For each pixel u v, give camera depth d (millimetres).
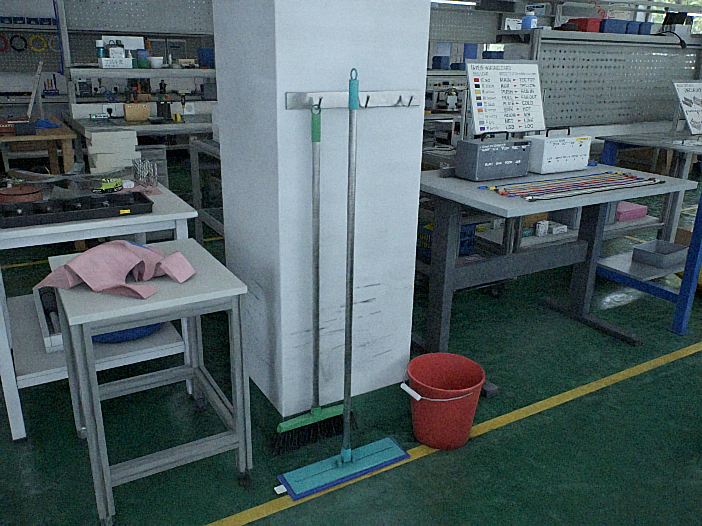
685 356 2705
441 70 5423
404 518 1724
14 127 3695
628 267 3217
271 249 1800
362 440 2070
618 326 2996
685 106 3200
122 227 1993
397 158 1860
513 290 3434
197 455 1717
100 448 1558
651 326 3003
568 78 3215
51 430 2090
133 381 2048
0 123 3706
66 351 1896
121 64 4130
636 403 2326
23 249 3967
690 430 2162
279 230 1728
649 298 3357
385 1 1681
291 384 1910
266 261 1851
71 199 1980
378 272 1955
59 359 2080
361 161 1796
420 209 3125
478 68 2576
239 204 1985
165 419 2166
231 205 2057
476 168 2411
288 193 1705
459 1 5952
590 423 2192
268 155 1711
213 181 5474
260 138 1744
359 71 1704
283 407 1923
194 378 2145
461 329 2929
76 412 1972
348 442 1891
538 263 2777
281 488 1822
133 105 4117
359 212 1847
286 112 1629
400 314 2058
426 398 1934
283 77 1595
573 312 3065
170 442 2039
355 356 2012
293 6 1552
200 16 4540
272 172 1705
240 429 1764
